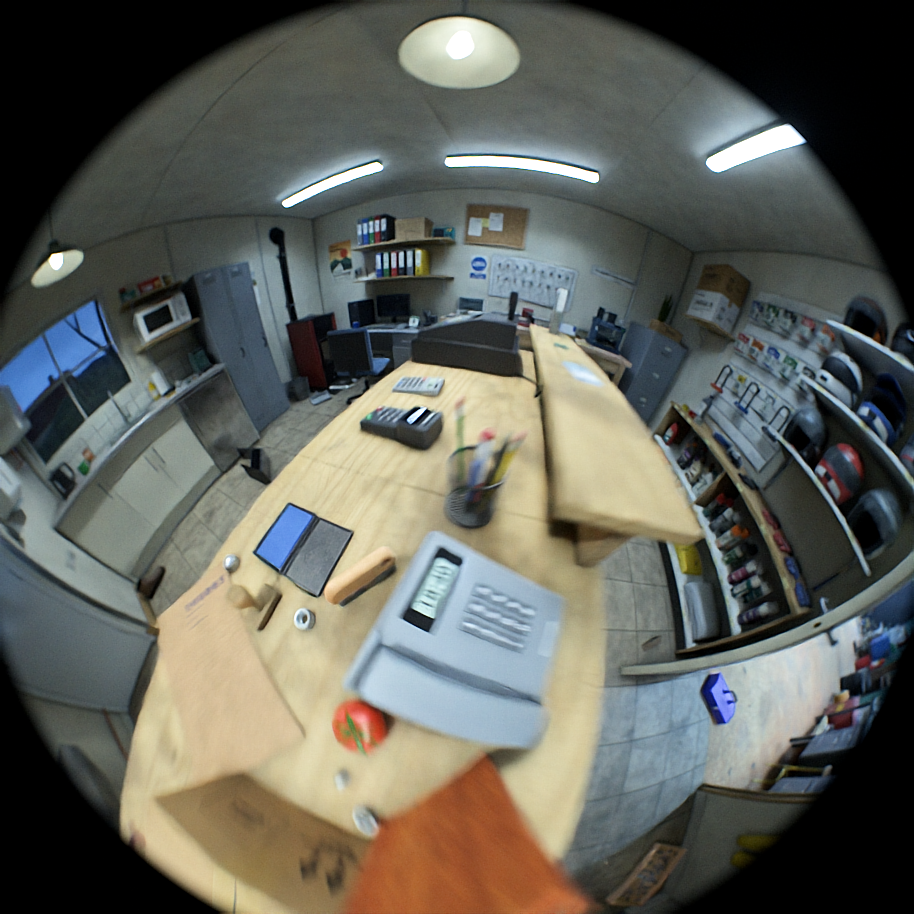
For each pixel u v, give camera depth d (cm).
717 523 78.4
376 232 154.3
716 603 70.6
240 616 19.2
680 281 111.8
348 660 19.4
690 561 97.8
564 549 31.1
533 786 9.4
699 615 69.7
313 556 27.5
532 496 38.1
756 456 63.7
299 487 36.2
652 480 20.7
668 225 67.7
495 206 129.4
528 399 64.3
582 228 121.8
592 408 31.5
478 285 204.5
